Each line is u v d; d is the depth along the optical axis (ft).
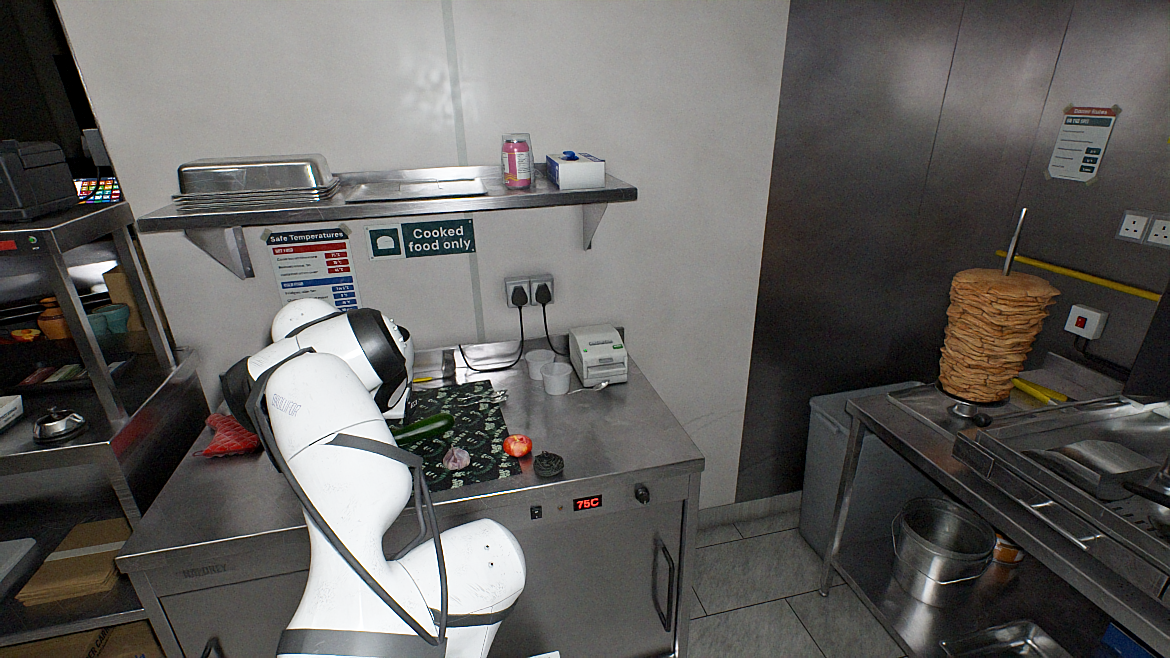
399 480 1.940
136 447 4.110
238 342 5.281
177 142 4.553
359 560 1.747
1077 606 5.665
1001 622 5.516
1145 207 5.199
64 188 3.940
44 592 4.437
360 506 1.823
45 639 5.135
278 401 1.935
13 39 17.235
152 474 4.271
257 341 5.318
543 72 4.990
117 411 3.976
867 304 6.860
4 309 7.732
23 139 17.162
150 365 4.809
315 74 4.593
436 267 5.443
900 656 5.913
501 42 4.820
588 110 5.206
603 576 4.680
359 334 2.279
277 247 5.034
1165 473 3.882
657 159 5.540
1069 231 5.864
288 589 3.905
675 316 6.288
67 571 4.597
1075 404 4.602
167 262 4.876
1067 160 5.797
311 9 4.418
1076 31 5.587
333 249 5.153
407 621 1.697
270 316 5.257
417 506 1.934
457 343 5.801
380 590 1.673
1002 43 5.926
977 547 5.783
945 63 5.862
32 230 3.419
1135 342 5.400
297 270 5.149
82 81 4.255
